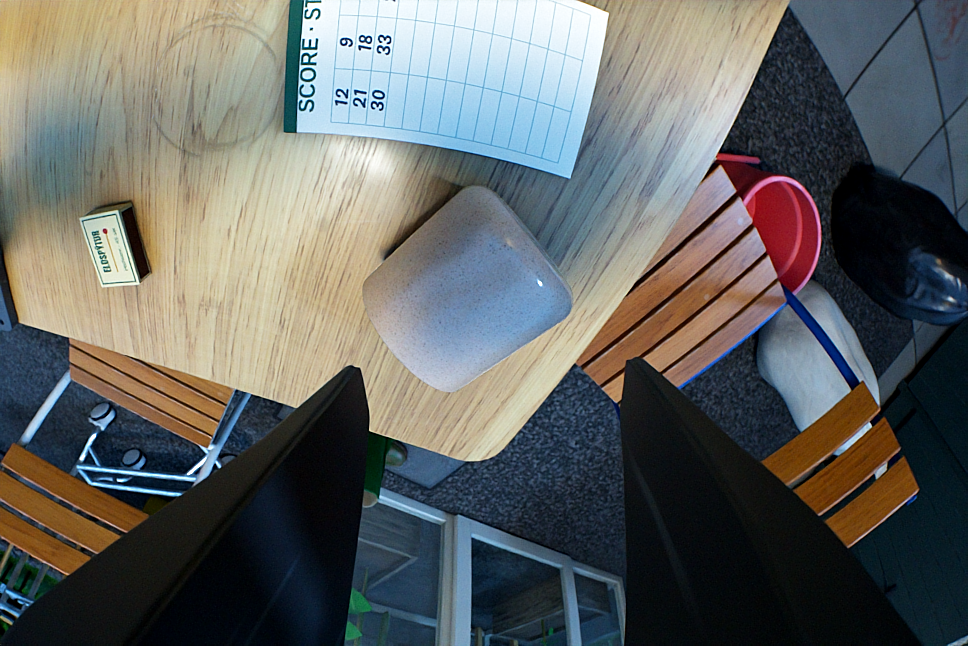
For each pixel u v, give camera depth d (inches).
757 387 37.99
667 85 4.48
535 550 69.91
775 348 27.84
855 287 21.70
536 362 10.38
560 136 5.93
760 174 15.91
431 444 13.41
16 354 53.77
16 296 10.72
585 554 73.17
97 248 8.68
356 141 6.99
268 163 7.51
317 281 9.63
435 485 62.41
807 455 13.16
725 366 37.46
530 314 6.21
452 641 52.67
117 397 30.96
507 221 5.57
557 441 51.80
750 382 37.84
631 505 2.31
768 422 41.30
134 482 77.38
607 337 20.78
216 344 11.52
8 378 58.77
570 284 8.55
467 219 5.85
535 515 65.17
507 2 4.07
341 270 9.33
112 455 71.18
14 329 49.58
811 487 12.56
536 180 6.97
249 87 6.21
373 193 7.81
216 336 11.30
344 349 11.09
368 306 7.39
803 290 23.32
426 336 6.89
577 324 9.29
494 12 4.31
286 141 7.11
